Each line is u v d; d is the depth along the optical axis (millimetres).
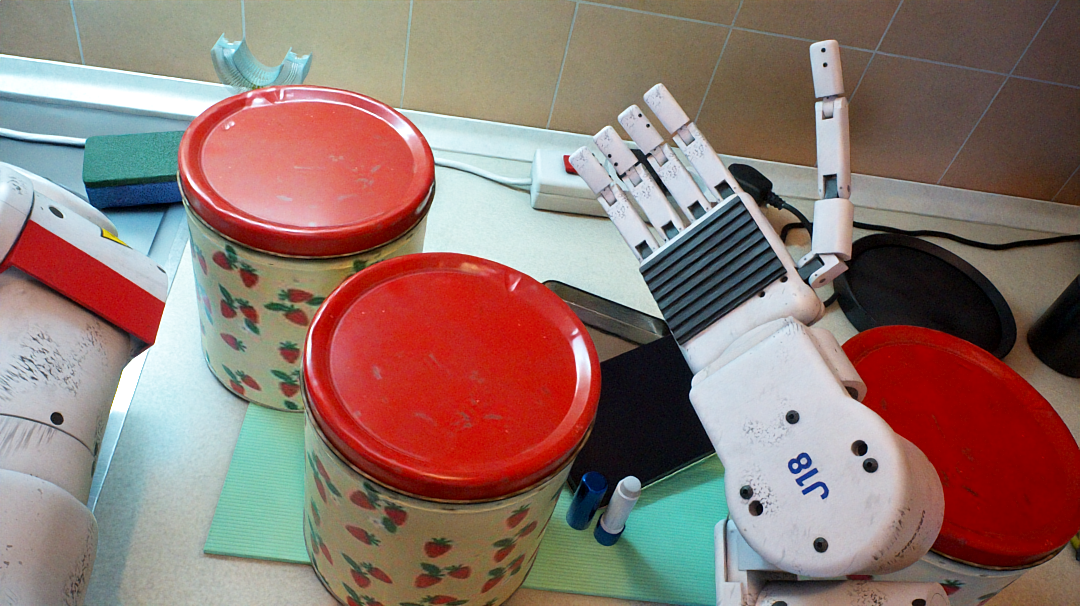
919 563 478
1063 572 678
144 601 525
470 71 857
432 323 490
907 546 398
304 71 687
